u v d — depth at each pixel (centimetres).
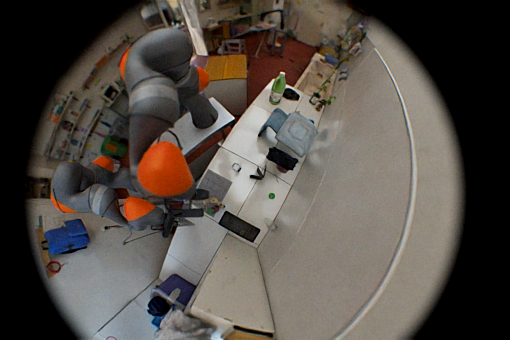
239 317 20.3
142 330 27.4
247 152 81.1
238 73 99.5
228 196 80.2
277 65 182.7
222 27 119.5
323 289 17.7
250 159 80.9
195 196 39.8
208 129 80.5
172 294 55.1
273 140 81.3
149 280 68.8
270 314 24.4
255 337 15.6
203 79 40.9
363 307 7.7
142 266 76.4
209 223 79.7
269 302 30.2
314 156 64.3
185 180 26.1
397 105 10.3
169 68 17.8
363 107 26.3
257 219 79.8
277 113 58.9
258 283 39.3
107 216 27.5
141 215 38.0
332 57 92.1
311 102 80.7
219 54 184.7
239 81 104.9
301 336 12.4
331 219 28.8
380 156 17.2
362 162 23.7
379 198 15.3
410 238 6.5
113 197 30.1
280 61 183.5
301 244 36.5
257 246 79.2
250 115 82.0
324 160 49.2
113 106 108.0
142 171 17.8
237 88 116.8
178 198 29.8
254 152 81.1
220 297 24.8
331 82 94.1
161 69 16.5
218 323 18.0
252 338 15.2
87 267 30.3
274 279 37.6
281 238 54.0
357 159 26.3
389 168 14.0
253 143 81.3
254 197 80.2
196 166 149.7
